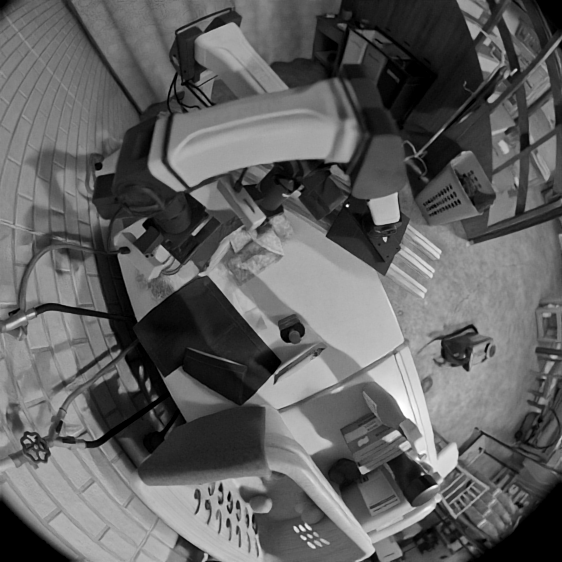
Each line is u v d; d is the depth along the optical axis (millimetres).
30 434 101
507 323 1431
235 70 205
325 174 312
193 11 969
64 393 297
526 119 578
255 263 546
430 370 1403
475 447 1035
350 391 514
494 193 1047
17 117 282
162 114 636
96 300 593
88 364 432
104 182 213
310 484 208
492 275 1525
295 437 491
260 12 1182
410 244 1581
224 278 567
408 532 746
